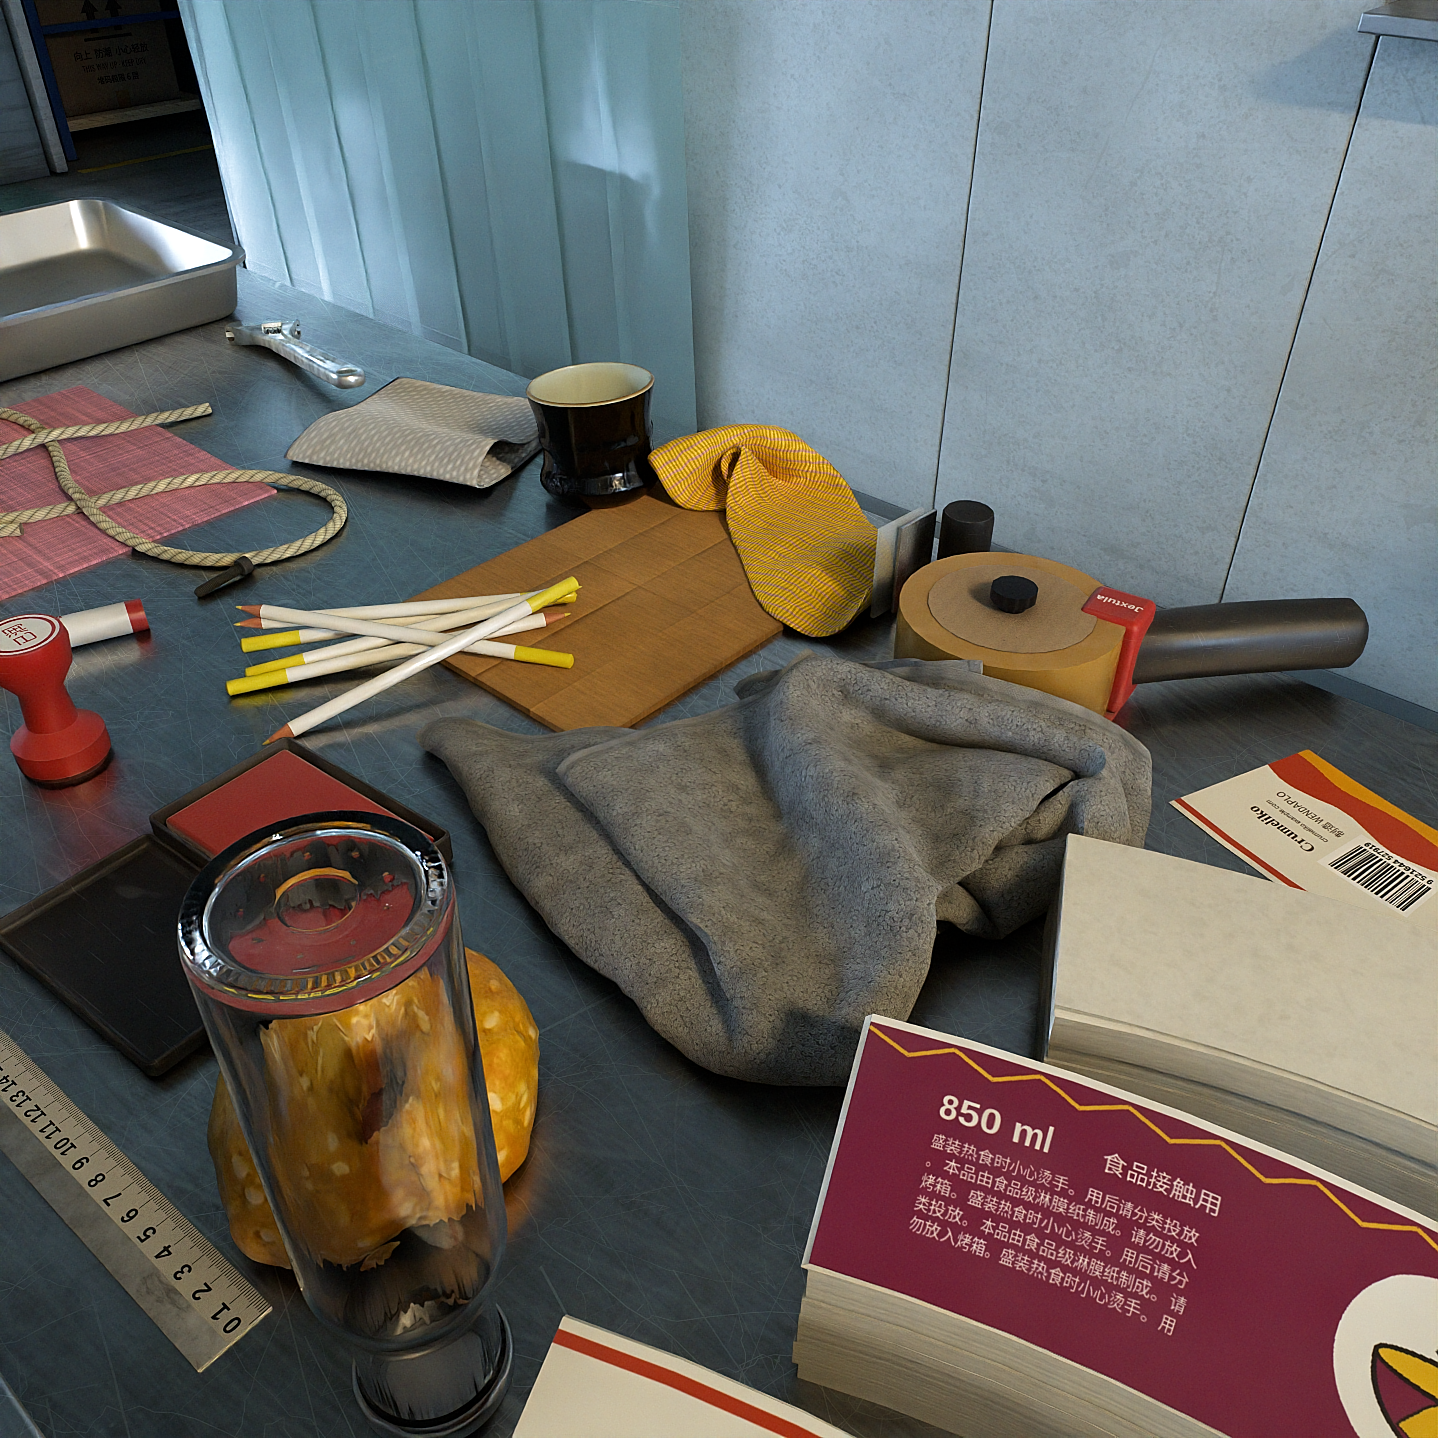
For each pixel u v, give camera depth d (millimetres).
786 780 528
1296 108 1593
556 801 539
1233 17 1594
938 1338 334
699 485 794
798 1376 371
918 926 454
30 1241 404
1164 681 654
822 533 757
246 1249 388
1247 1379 313
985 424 2104
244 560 725
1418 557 1740
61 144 4543
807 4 1975
